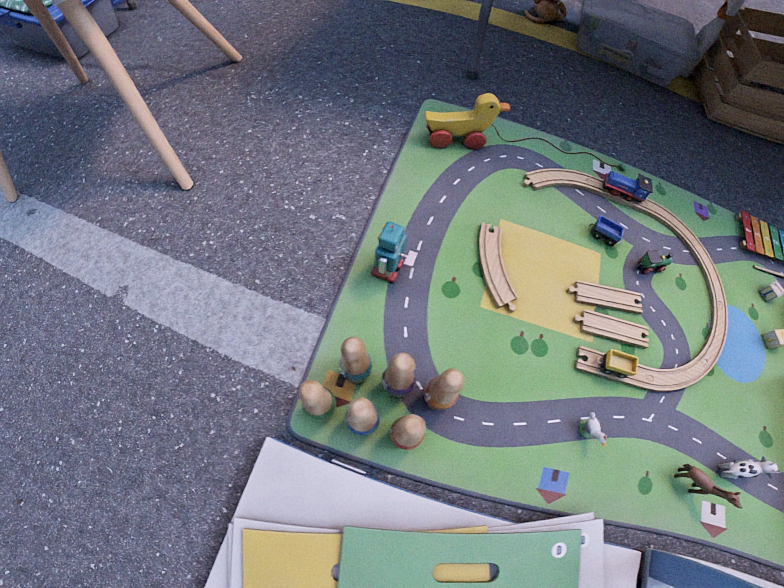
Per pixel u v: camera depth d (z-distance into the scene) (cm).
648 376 62.7
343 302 68.4
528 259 73.1
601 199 80.4
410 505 51.6
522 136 87.1
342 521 50.3
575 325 67.8
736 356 65.5
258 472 52.7
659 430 59.5
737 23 90.9
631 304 68.6
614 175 76.1
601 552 46.5
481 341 66.2
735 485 54.8
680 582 40.7
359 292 69.2
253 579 43.7
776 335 64.3
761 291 71.7
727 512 52.9
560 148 86.3
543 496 55.4
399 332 66.4
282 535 46.7
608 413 61.1
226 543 47.8
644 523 52.7
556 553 45.3
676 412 60.8
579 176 81.3
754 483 54.9
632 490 55.2
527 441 59.2
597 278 72.0
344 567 44.5
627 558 47.3
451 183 80.0
